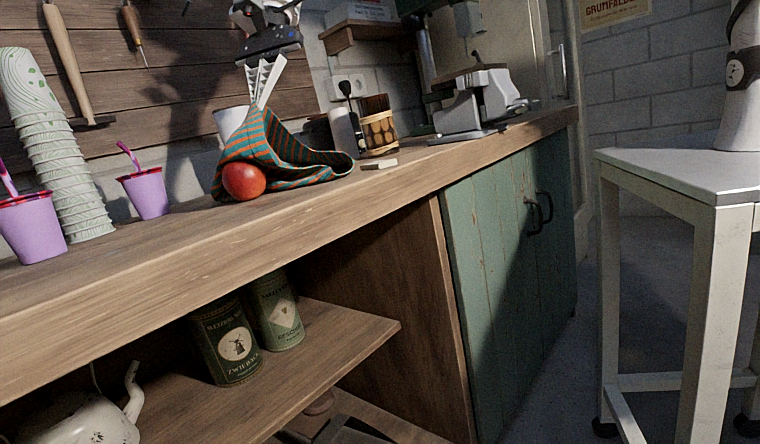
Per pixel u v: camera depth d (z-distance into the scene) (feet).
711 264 1.225
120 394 2.692
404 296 2.709
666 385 2.741
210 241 1.109
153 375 2.868
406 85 5.290
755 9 1.367
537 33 4.083
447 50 4.888
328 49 4.138
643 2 6.275
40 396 1.771
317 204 1.404
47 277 1.135
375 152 2.604
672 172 1.480
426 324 2.664
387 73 4.978
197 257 1.083
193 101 3.119
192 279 1.075
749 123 1.494
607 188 2.343
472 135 2.278
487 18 4.375
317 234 1.412
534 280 3.470
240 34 3.347
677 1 5.964
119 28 2.638
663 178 1.484
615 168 2.038
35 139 1.806
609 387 2.819
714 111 6.202
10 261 1.961
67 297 0.849
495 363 2.924
